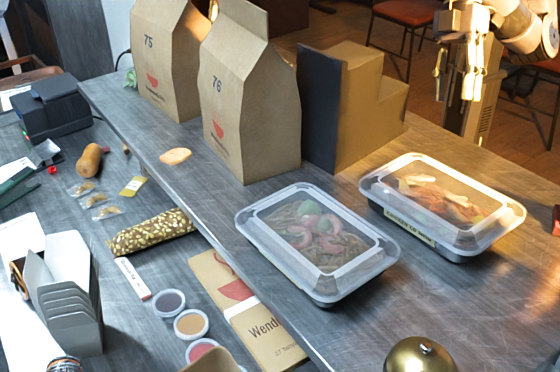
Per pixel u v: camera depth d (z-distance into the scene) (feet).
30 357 3.086
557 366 2.123
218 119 3.213
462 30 2.938
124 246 3.661
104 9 5.878
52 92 5.036
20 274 3.306
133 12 3.895
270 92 2.933
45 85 5.181
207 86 3.257
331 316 2.326
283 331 3.063
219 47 3.104
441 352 1.964
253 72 2.805
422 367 1.913
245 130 2.957
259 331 3.073
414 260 2.574
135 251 3.717
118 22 5.600
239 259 2.656
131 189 4.369
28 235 3.991
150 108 4.088
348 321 2.297
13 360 3.076
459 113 5.697
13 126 5.474
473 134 5.676
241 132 2.951
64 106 5.070
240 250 2.710
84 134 5.240
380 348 2.175
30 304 3.427
